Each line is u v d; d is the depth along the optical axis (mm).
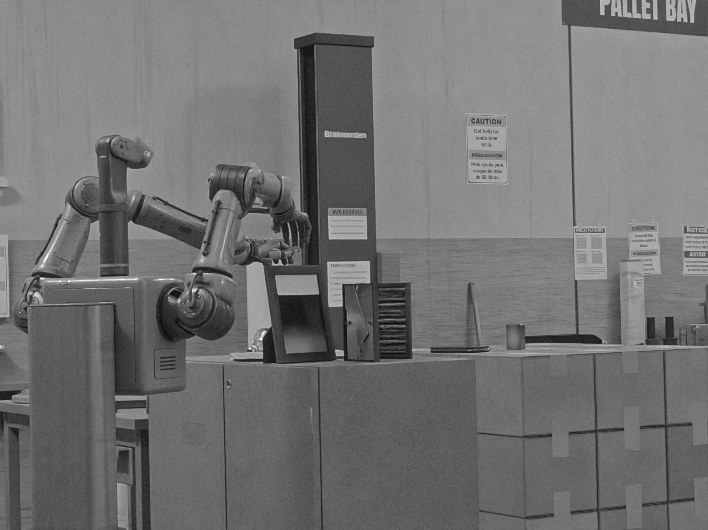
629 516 5847
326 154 7455
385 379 3939
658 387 5932
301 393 3878
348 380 3886
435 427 4008
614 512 5814
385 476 3931
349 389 3887
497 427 5745
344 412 3878
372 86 7589
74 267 3670
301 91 7577
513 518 5672
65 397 3336
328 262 7445
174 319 3425
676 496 5961
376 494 3917
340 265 7476
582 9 8803
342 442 3874
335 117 7484
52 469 3350
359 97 7552
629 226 8929
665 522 5933
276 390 3981
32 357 3373
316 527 3834
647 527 5890
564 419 5711
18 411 5478
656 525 5911
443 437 4019
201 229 3797
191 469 4386
